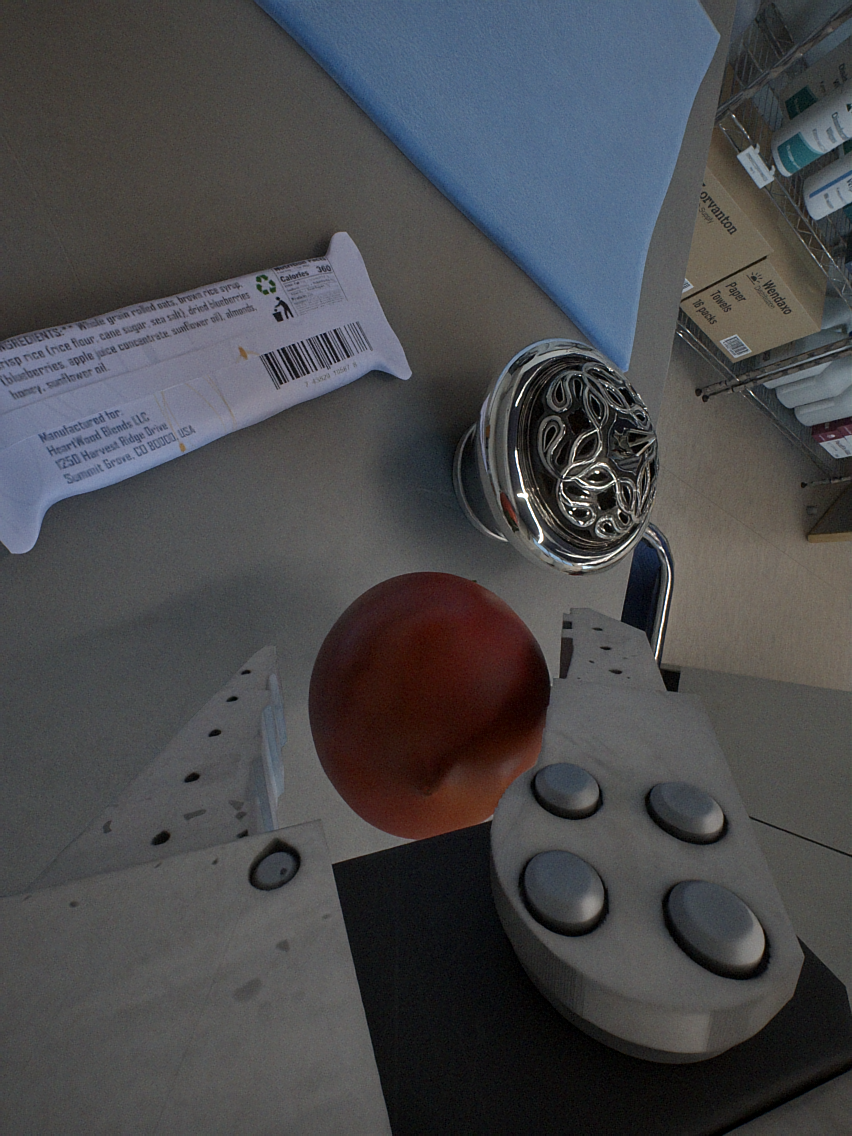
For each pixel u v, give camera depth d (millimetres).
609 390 185
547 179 263
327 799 191
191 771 65
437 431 225
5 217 148
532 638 108
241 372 166
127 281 163
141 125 168
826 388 1838
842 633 2562
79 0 160
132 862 51
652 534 484
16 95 150
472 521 230
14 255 148
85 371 143
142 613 162
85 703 153
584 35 284
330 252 190
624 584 288
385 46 212
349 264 197
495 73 247
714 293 1557
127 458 148
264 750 72
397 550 211
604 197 286
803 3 1183
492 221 239
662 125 317
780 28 1234
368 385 208
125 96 166
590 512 181
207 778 63
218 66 182
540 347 188
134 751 159
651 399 309
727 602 2008
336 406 200
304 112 198
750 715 1432
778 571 2239
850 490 2592
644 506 198
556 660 257
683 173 338
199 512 172
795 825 1263
